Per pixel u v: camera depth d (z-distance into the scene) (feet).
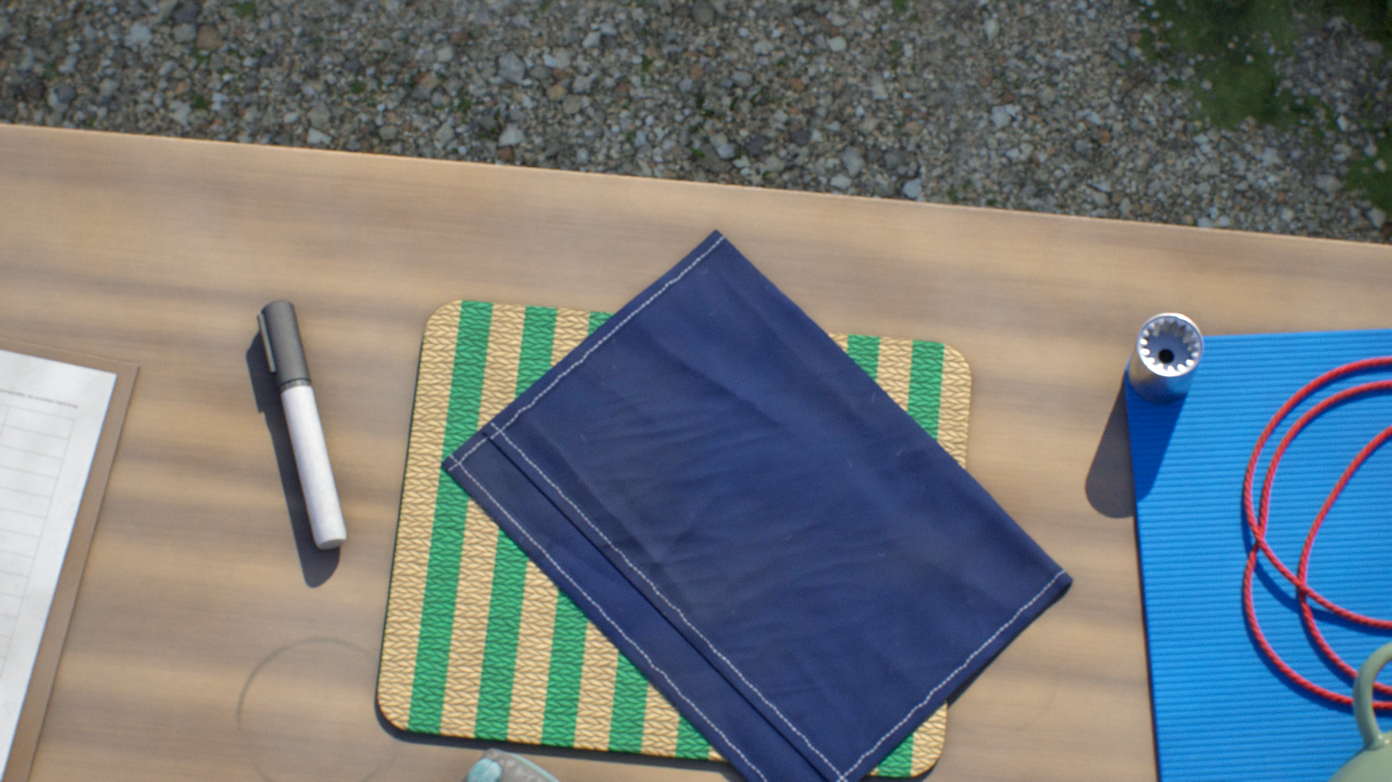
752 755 5.737
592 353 5.985
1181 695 5.778
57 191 6.113
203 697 5.785
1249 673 5.792
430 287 6.049
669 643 5.805
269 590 5.852
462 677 5.786
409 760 5.749
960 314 6.035
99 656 5.809
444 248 6.076
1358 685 5.563
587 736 5.751
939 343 6.002
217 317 6.028
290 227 6.089
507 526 5.877
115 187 6.116
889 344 6.001
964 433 5.943
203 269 6.060
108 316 6.028
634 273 6.060
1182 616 5.827
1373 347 6.001
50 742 5.755
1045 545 5.886
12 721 5.752
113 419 5.950
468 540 5.872
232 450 5.941
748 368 5.976
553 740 5.749
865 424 5.941
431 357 5.989
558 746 5.756
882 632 5.809
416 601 5.833
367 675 5.800
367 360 6.001
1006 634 5.821
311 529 5.891
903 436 5.933
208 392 5.979
